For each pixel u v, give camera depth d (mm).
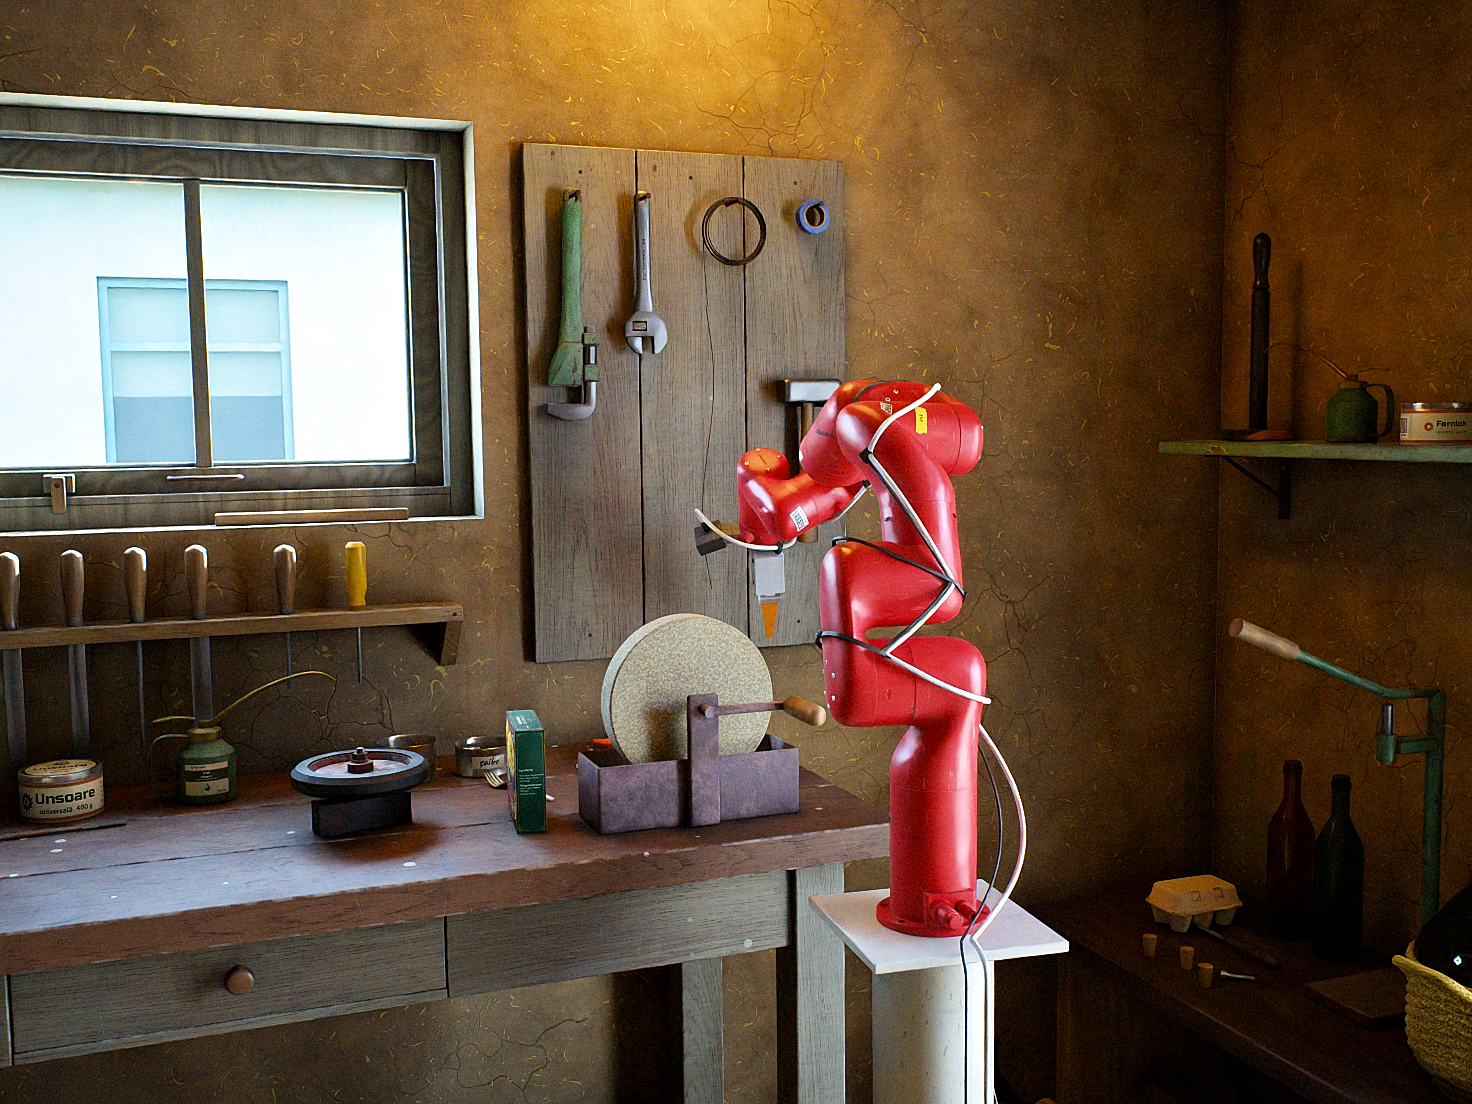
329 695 2186
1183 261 2680
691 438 2339
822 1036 1881
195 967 1600
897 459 1601
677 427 2329
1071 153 2575
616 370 2284
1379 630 2404
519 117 2218
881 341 2471
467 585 2248
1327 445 2220
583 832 1807
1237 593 2722
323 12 2104
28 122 2051
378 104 2142
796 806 1884
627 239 2273
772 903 1850
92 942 1504
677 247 2303
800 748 2481
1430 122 2260
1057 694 2661
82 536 2045
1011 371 2568
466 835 1800
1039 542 2619
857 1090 2577
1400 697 2144
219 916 1548
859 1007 2564
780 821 1846
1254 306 2504
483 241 2214
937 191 2485
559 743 2324
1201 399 2721
